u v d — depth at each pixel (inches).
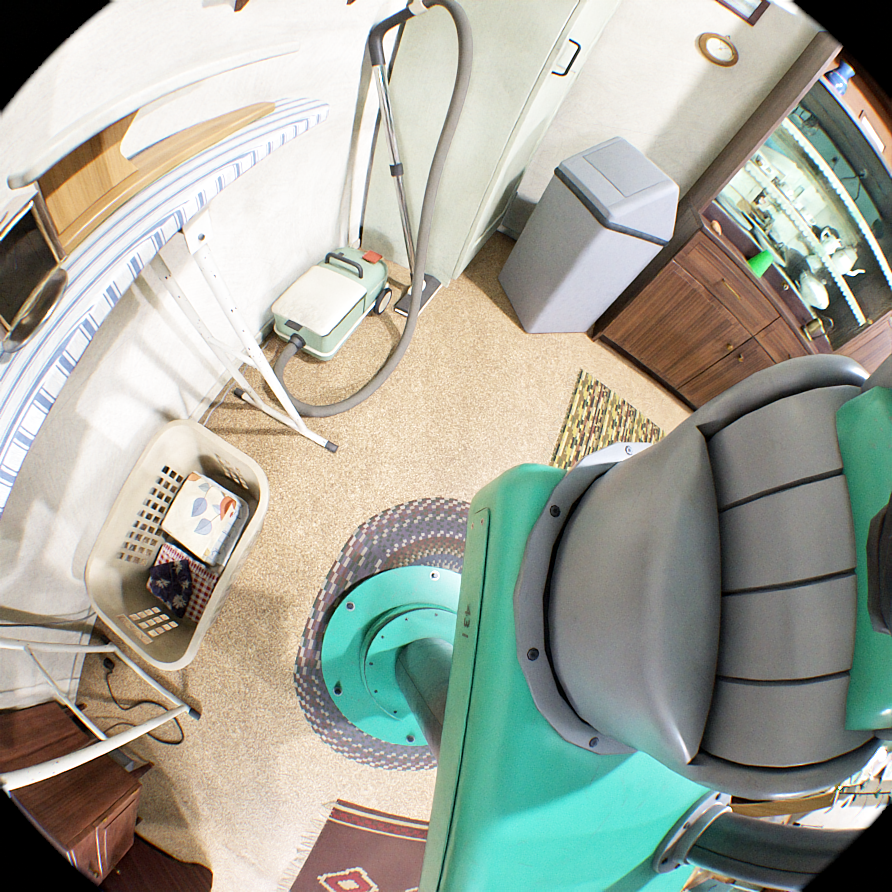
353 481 39.42
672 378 56.46
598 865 3.37
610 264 41.33
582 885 3.01
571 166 34.58
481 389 48.78
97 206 5.52
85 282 5.27
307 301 37.06
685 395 57.98
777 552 2.69
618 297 55.11
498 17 15.15
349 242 49.62
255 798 21.50
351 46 17.04
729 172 26.82
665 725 2.81
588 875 3.19
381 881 19.09
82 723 15.45
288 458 38.11
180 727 22.33
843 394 2.34
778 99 12.71
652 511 3.98
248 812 20.08
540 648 5.24
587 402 53.63
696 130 29.49
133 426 24.97
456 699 6.02
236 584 31.51
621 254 39.49
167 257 19.50
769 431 3.14
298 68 15.45
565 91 31.92
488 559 6.51
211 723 24.24
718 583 3.33
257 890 12.15
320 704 29.19
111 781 9.86
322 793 24.52
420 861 22.17
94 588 18.75
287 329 38.88
